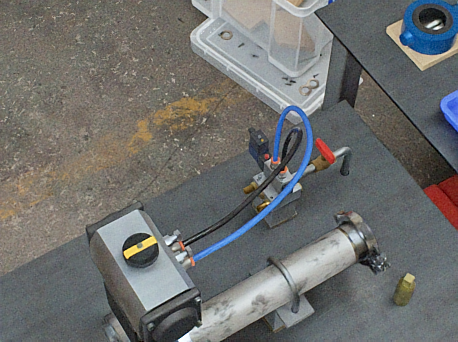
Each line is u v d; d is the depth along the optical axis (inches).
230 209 64.16
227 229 63.31
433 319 59.92
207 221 63.63
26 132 103.10
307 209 64.24
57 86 106.62
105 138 102.80
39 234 96.20
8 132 103.07
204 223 63.54
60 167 100.67
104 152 101.80
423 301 60.60
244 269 61.69
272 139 67.37
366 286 61.13
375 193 65.00
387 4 71.41
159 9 113.17
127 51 109.54
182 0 114.01
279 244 62.73
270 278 54.56
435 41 66.63
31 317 59.65
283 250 62.49
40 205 98.08
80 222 97.03
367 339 59.13
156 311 42.27
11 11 112.69
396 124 104.32
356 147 67.08
